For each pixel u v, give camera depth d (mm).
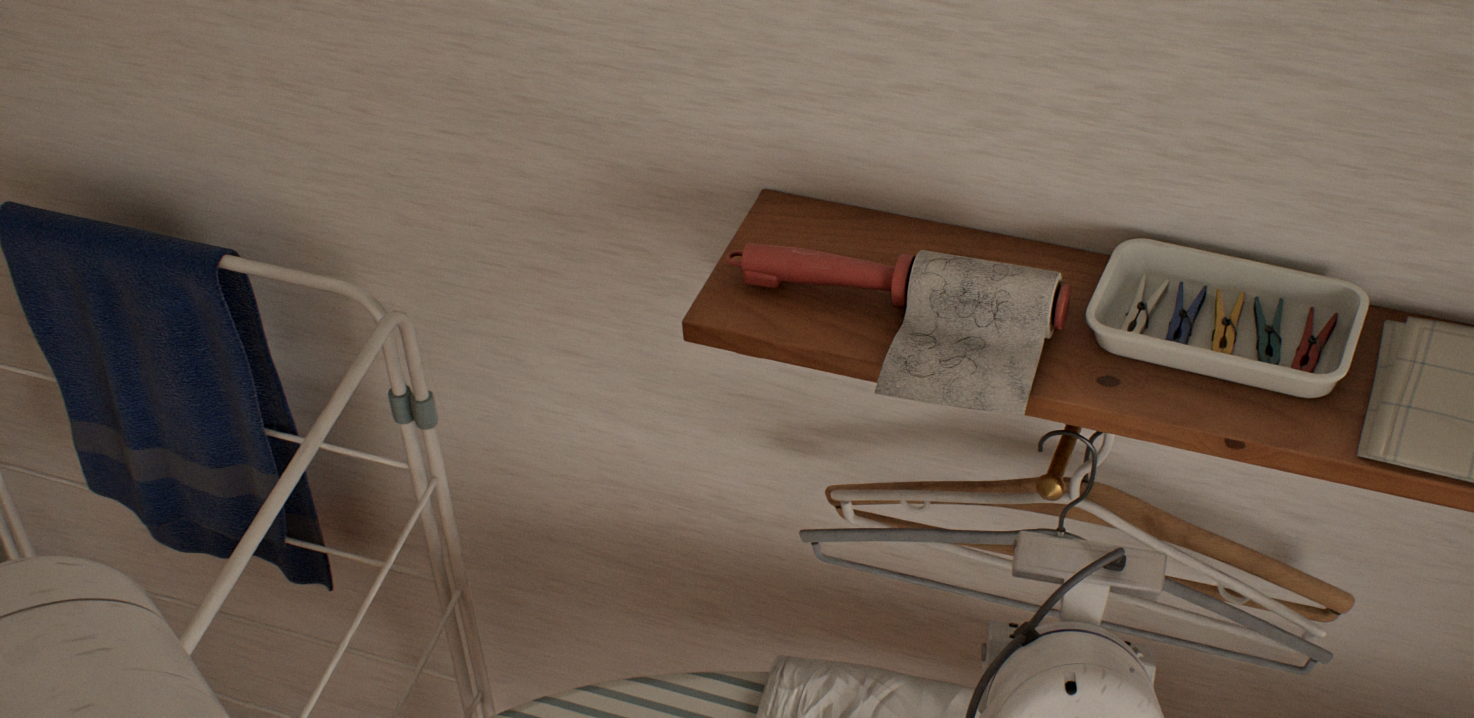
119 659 741
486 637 2188
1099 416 1438
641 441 1895
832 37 1525
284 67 1750
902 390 1436
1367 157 1428
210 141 1843
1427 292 1482
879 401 1751
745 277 1538
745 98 1592
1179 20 1412
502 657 2202
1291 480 1642
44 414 2217
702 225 1694
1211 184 1489
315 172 1820
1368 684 1759
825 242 1586
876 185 1601
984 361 1456
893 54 1515
